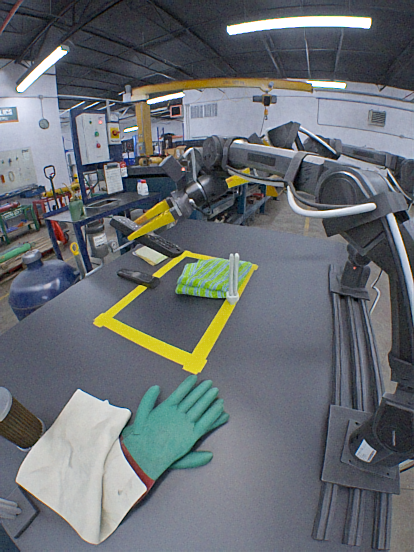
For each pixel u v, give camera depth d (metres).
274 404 0.358
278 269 0.801
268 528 0.180
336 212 0.165
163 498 0.220
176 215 0.395
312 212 0.181
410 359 0.159
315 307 0.601
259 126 8.027
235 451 0.287
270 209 4.418
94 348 0.475
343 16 1.766
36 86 3.696
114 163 1.376
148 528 0.180
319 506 0.192
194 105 8.619
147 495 0.222
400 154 6.028
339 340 0.463
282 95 6.931
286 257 0.889
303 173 0.227
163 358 0.460
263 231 1.169
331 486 0.209
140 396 0.375
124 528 0.176
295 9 2.496
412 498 0.444
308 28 3.040
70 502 0.177
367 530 0.148
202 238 1.084
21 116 3.705
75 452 0.248
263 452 0.282
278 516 0.193
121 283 0.732
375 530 0.141
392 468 0.198
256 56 4.877
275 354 0.464
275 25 2.277
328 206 0.174
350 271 0.608
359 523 0.152
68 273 0.920
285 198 5.568
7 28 1.793
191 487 0.237
